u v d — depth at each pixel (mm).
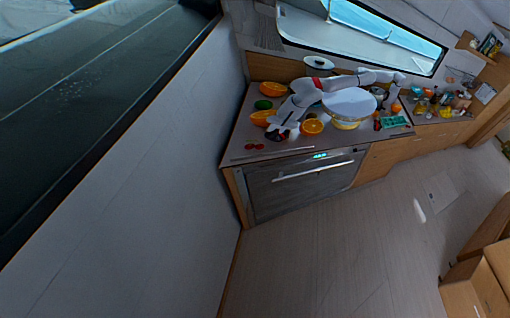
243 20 682
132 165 313
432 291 1237
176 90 402
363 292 1063
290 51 871
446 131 1916
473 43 1481
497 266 1154
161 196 382
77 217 247
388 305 1079
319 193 1123
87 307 272
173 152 404
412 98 1653
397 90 1283
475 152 3033
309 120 781
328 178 1035
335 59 1014
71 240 243
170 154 396
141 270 356
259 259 969
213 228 640
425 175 1986
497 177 2787
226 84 653
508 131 3897
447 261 1427
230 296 859
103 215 277
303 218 1167
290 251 1038
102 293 290
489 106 2087
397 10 991
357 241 1216
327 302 974
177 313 492
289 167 766
